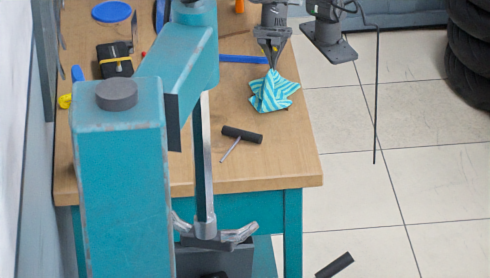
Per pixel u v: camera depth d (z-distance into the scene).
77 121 1.895
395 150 4.493
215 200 2.917
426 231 4.130
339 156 4.474
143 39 3.351
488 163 4.416
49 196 2.799
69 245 3.278
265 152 2.929
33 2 2.677
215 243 2.412
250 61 3.238
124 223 1.975
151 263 2.018
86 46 3.331
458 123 4.615
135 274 2.027
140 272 2.026
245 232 2.398
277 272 3.683
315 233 4.139
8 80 2.174
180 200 2.909
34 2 2.677
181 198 2.906
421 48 5.038
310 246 4.087
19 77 2.356
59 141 2.988
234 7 3.474
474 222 4.160
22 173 2.285
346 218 4.196
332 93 4.797
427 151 4.483
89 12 3.475
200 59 2.099
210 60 2.157
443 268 3.983
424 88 4.807
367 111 4.694
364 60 4.979
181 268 3.623
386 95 4.776
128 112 1.911
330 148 4.514
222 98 3.115
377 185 4.334
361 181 4.355
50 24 2.932
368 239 4.106
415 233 4.124
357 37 5.120
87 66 3.252
